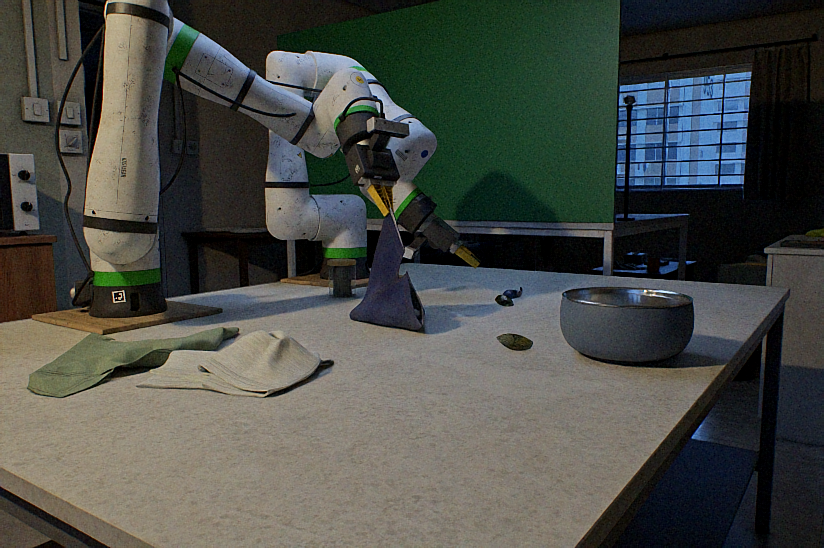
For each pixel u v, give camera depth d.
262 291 1.767
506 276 2.063
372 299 1.303
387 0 5.382
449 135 2.958
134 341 1.148
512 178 2.797
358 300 1.603
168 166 4.149
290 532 0.496
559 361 1.002
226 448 0.662
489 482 0.580
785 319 2.506
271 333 0.948
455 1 2.867
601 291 1.124
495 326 1.273
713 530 1.421
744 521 1.914
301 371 0.901
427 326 1.277
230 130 4.528
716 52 6.185
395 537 0.487
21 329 1.273
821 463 2.323
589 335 0.969
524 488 0.568
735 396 3.099
